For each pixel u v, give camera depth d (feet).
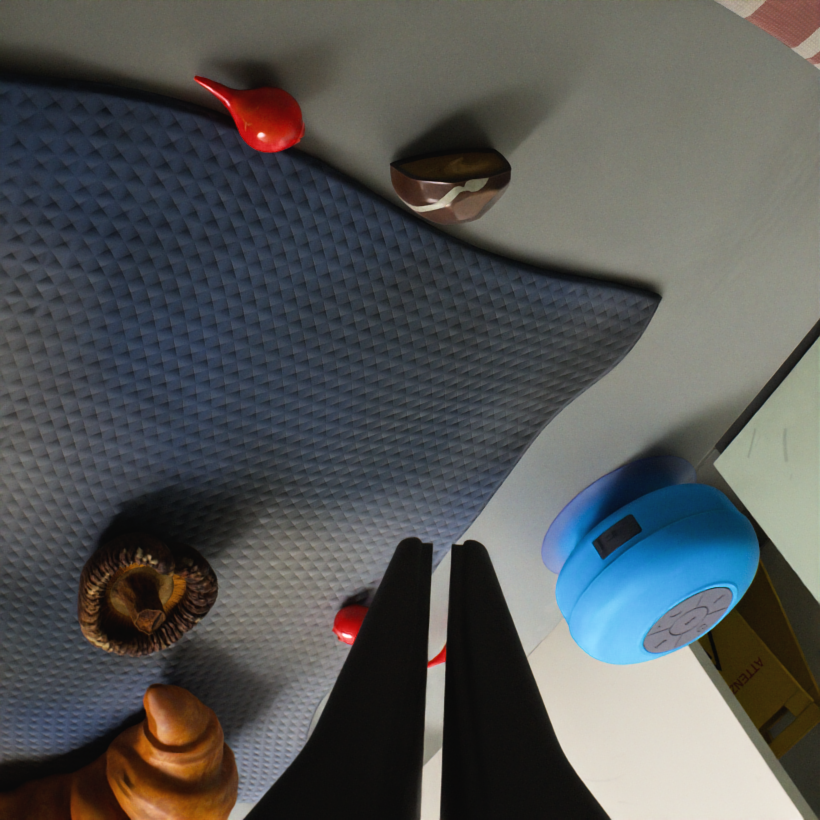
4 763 1.176
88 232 0.802
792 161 1.141
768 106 1.072
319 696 1.363
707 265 1.182
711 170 1.091
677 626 1.294
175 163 0.802
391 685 0.231
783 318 1.316
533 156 0.973
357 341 1.003
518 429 1.188
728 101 1.042
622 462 1.348
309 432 1.049
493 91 0.909
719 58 1.002
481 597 0.269
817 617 7.620
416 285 0.991
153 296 0.868
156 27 0.741
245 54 0.786
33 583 1.007
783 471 6.401
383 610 0.260
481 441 1.167
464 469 1.177
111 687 1.165
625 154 1.023
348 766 0.203
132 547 0.967
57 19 0.703
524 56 0.901
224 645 1.207
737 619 6.945
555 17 0.891
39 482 0.924
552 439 1.249
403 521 1.187
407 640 0.249
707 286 1.205
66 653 1.095
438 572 1.318
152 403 0.937
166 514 1.030
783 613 7.244
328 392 1.027
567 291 1.083
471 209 0.880
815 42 1.013
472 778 0.205
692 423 1.367
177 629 1.030
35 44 0.706
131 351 0.892
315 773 0.200
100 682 1.151
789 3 0.965
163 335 0.897
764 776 5.086
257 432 1.017
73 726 1.185
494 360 1.105
